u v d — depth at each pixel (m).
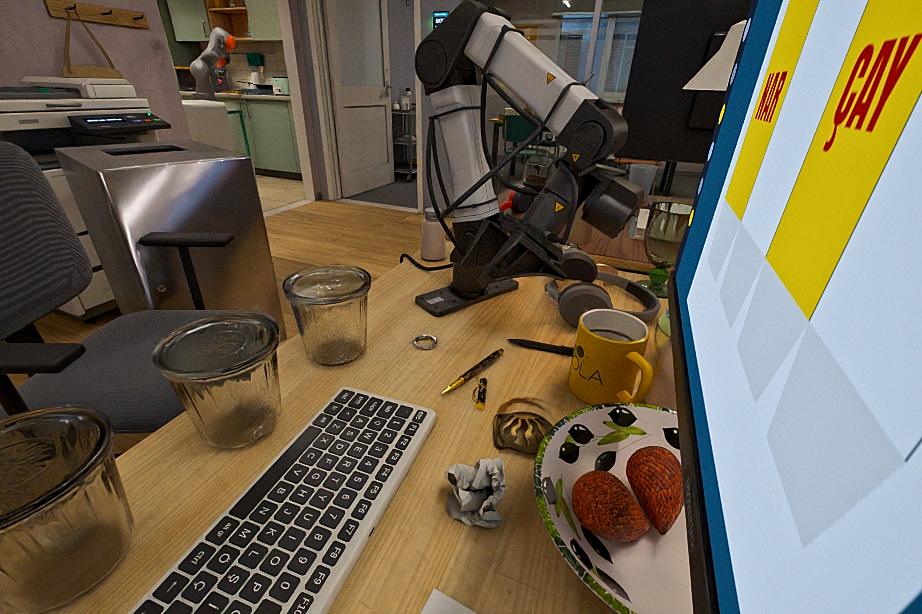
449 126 0.629
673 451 0.419
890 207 0.089
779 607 0.098
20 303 0.915
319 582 0.303
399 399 0.506
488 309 0.717
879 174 0.096
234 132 4.952
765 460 0.121
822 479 0.092
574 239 0.961
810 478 0.097
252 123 4.795
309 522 0.344
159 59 2.590
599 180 0.556
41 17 2.064
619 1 5.342
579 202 0.571
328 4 3.509
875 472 0.077
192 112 3.301
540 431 0.447
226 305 1.456
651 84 0.913
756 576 0.112
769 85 0.201
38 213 0.972
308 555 0.320
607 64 5.751
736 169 0.230
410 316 0.688
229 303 1.462
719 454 0.160
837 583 0.080
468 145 0.625
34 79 1.885
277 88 4.596
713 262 0.236
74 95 1.776
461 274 0.716
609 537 0.323
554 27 5.785
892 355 0.079
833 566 0.082
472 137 0.626
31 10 2.026
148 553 0.335
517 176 5.567
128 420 0.821
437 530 0.359
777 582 0.101
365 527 0.344
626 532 0.322
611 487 0.328
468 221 0.665
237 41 4.955
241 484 0.394
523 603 0.310
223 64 4.596
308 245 3.017
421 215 3.787
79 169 1.235
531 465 0.424
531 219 0.571
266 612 0.285
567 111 0.518
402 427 0.445
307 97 3.772
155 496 0.381
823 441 0.095
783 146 0.163
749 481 0.128
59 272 1.011
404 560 0.336
